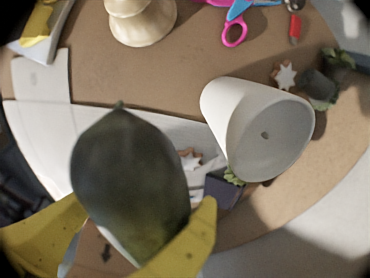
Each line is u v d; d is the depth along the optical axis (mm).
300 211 189
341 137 133
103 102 139
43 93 99
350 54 74
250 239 295
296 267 147
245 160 98
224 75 142
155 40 102
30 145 140
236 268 319
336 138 144
